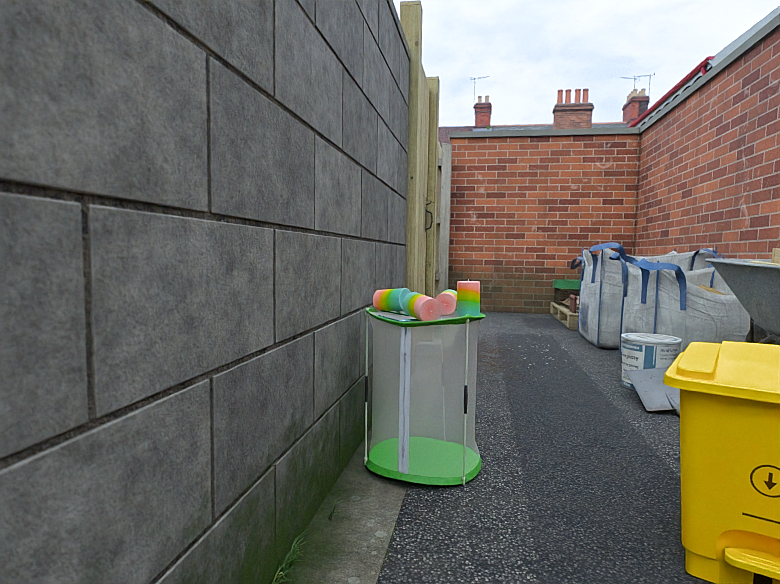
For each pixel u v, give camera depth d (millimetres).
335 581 966
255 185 841
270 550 950
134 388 562
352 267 1496
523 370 2796
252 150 827
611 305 3432
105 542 524
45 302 443
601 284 3437
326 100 1201
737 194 3259
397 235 2270
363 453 1585
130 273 549
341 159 1346
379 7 1751
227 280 760
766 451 903
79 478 487
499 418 1957
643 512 1248
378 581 967
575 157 5431
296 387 1062
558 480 1420
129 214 545
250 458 856
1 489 407
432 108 3476
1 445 406
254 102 828
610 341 3454
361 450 1615
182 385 658
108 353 520
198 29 663
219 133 722
